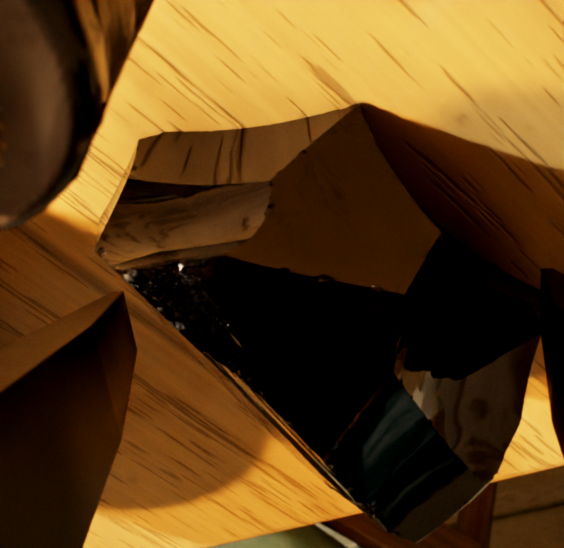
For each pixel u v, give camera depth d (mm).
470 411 149
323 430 131
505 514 1386
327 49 137
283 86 143
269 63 140
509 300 153
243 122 149
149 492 238
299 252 132
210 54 141
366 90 140
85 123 64
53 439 135
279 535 1015
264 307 130
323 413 131
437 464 146
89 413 145
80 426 142
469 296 146
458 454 147
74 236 175
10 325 199
